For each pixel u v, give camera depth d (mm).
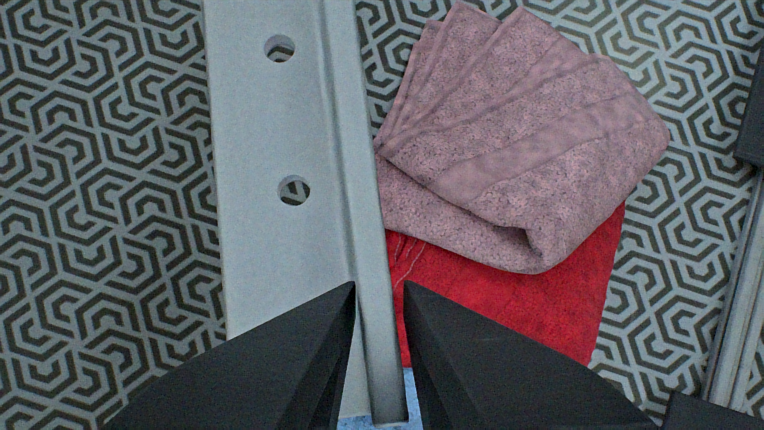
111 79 459
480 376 88
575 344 377
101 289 441
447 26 452
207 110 459
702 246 459
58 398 431
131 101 458
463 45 445
